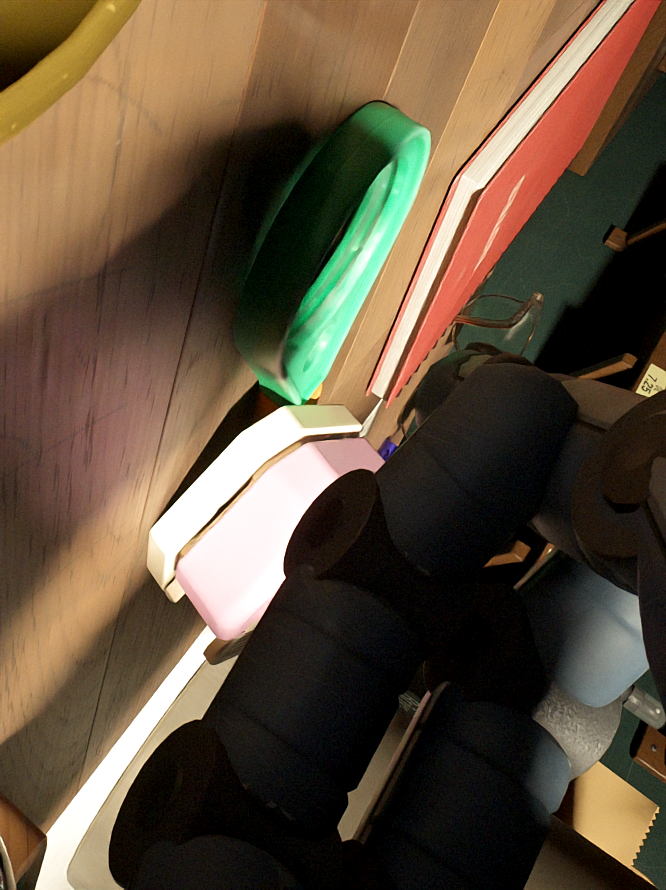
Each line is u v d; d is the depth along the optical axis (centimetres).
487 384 11.4
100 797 46.3
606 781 73.7
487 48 28.0
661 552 8.6
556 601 11.7
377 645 10.9
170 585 27.0
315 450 24.7
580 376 127.0
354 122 20.3
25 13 7.7
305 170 19.8
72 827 43.9
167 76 13.0
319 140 19.8
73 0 7.8
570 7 35.6
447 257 37.4
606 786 73.5
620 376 123.2
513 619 11.9
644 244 156.7
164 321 18.0
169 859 9.7
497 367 11.6
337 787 10.6
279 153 18.3
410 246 35.0
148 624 32.8
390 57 20.7
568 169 172.3
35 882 25.0
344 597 11.1
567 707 11.6
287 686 10.7
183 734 11.2
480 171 34.6
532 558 102.1
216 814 10.0
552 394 11.2
